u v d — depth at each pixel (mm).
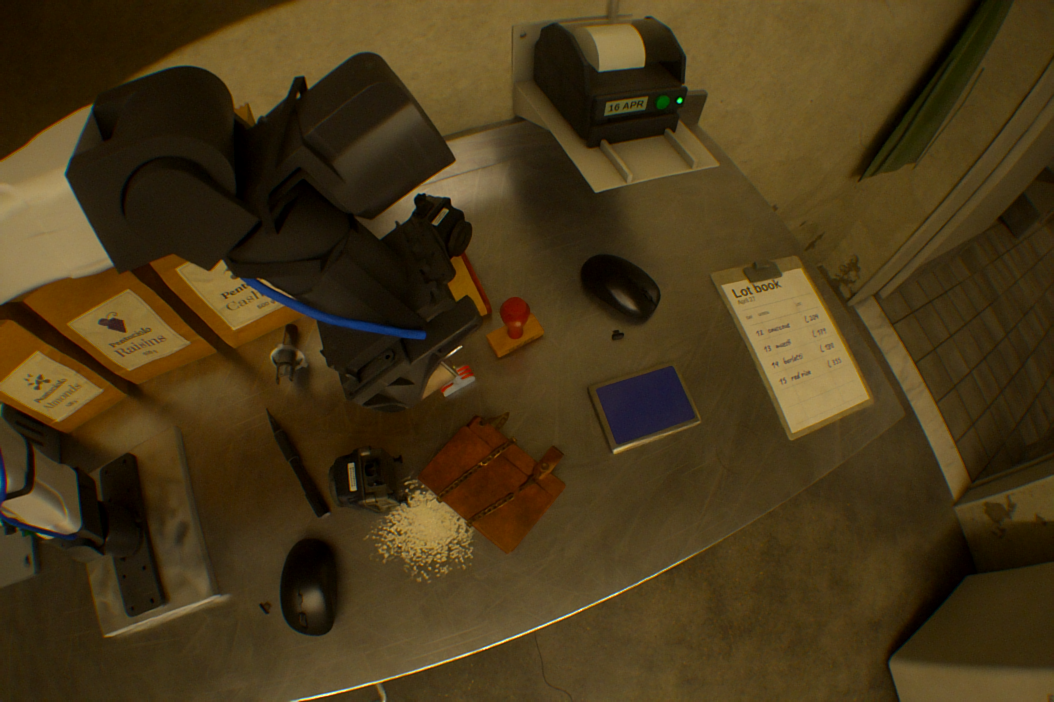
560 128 497
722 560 1275
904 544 1269
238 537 435
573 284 568
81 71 247
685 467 482
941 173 1008
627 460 484
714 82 651
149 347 449
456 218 512
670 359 531
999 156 837
